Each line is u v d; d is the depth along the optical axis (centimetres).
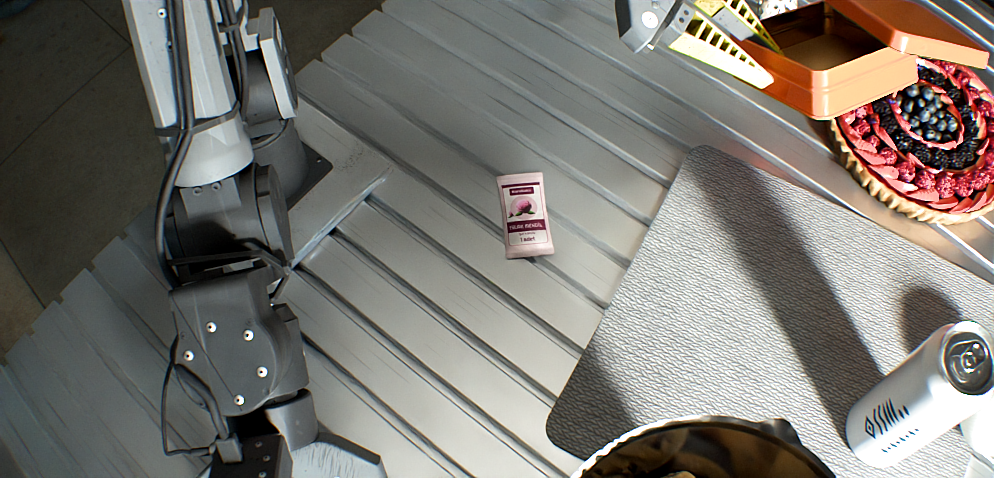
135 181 169.3
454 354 63.8
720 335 63.9
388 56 81.3
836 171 72.6
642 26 56.0
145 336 65.8
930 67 75.4
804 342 63.4
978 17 85.5
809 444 58.9
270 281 46.3
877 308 64.7
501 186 71.5
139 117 178.8
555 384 62.5
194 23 40.5
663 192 71.5
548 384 62.5
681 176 71.9
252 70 58.1
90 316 65.4
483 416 62.4
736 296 65.7
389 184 72.2
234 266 68.0
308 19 193.5
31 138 176.9
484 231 69.6
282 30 191.8
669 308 65.2
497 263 68.0
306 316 65.6
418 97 77.3
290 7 196.0
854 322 64.1
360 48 80.8
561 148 74.0
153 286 67.0
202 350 39.8
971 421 54.1
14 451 59.5
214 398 39.2
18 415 60.2
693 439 43.4
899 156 69.2
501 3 83.9
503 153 73.8
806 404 60.6
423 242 70.5
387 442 60.1
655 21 56.3
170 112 42.5
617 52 80.1
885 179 68.2
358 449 49.4
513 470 58.9
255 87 58.1
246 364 40.1
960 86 74.8
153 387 62.1
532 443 60.0
